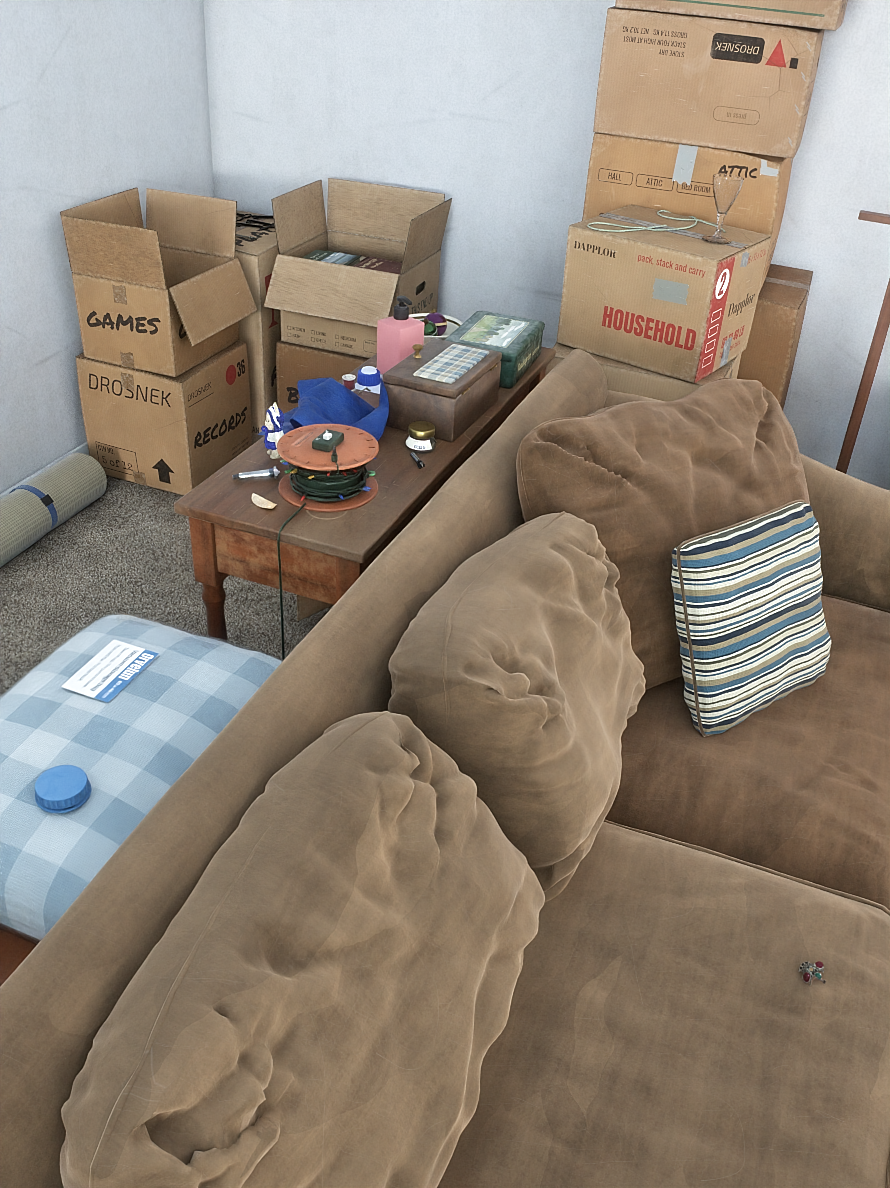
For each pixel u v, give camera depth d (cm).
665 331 251.3
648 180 274.8
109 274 303.8
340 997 101.2
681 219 266.0
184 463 330.7
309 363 348.0
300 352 347.5
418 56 326.4
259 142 362.9
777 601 182.6
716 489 195.4
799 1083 126.7
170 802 112.4
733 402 211.4
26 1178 87.0
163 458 332.6
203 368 323.5
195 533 186.4
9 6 268.6
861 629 215.5
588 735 144.9
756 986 138.3
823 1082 126.8
